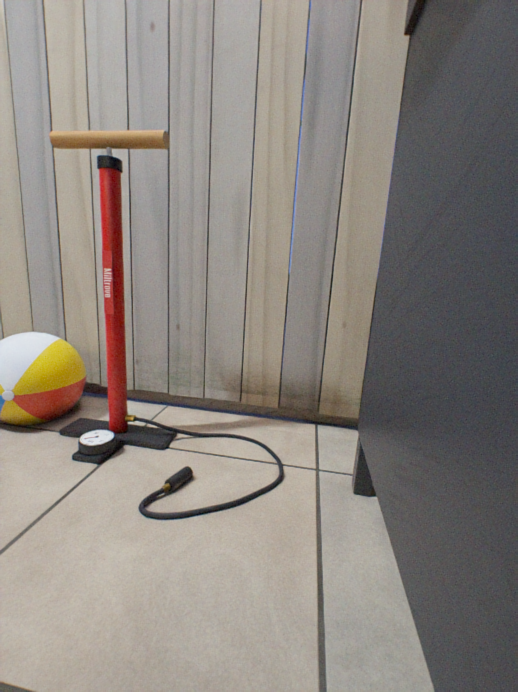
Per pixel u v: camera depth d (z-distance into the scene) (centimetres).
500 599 15.5
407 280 35.6
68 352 75.5
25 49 75.2
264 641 32.6
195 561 41.1
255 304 78.3
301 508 51.7
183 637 32.5
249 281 77.4
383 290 46.9
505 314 17.2
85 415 79.0
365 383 53.9
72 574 38.4
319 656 31.6
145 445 66.0
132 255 81.1
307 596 37.4
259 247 75.4
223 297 79.3
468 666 17.6
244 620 34.4
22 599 35.2
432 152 31.3
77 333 88.0
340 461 65.7
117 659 30.3
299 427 79.5
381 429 40.7
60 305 87.0
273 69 67.7
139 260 81.0
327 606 36.4
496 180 19.3
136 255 80.9
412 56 42.7
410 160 38.9
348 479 59.9
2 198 83.7
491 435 17.5
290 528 47.4
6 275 88.0
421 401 28.1
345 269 73.3
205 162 73.8
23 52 75.4
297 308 77.0
